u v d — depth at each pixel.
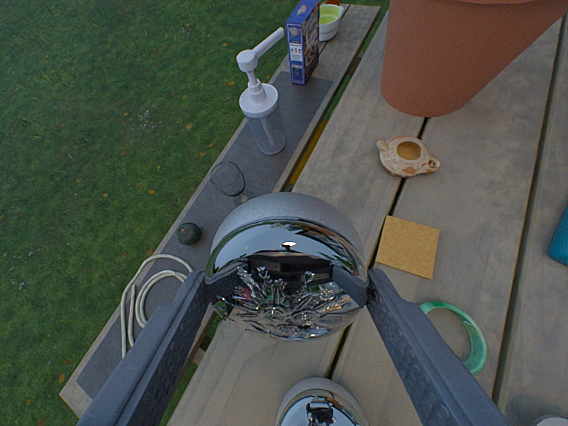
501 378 0.205
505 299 0.224
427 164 0.268
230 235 0.093
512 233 0.245
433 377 0.066
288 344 0.242
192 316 0.095
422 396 0.069
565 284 0.220
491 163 0.278
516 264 0.243
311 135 0.737
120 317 0.603
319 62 0.848
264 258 0.084
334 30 0.848
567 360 0.199
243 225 0.096
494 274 0.233
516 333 0.213
